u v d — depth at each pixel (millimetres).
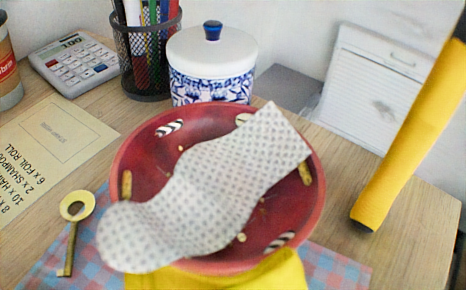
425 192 301
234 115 301
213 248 223
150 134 283
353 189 301
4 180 296
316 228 273
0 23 294
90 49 424
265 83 1148
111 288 234
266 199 273
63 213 267
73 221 262
